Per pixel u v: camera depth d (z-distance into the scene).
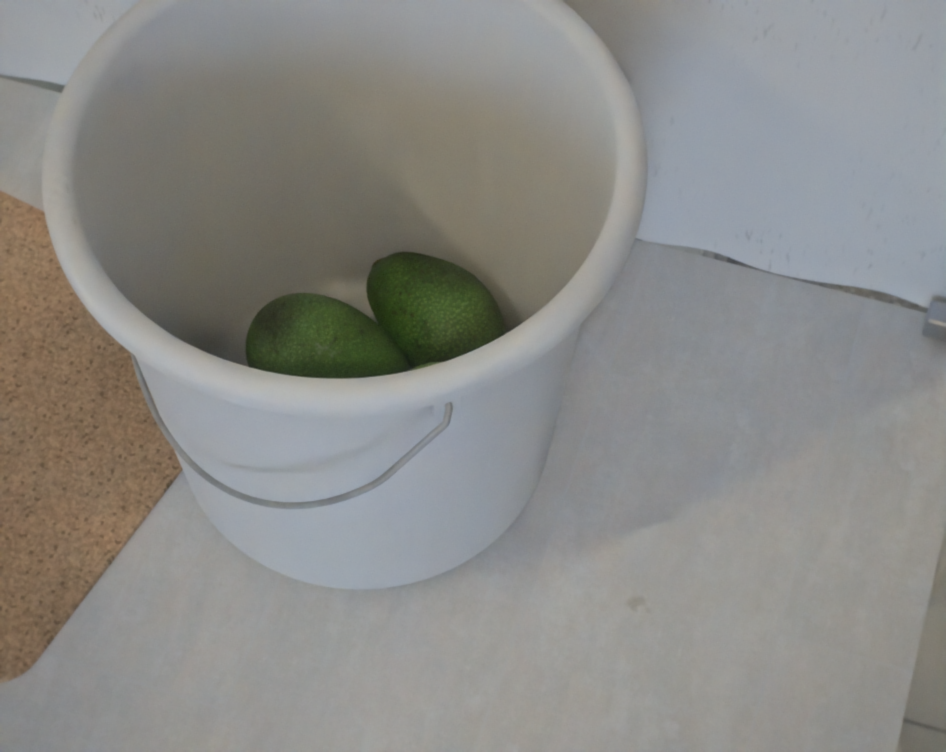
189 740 1.073
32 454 1.174
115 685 1.093
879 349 1.216
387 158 1.147
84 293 0.904
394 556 1.071
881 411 1.190
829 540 1.140
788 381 1.203
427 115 1.112
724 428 1.185
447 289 1.154
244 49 1.058
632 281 1.248
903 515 1.149
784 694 1.085
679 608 1.116
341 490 0.989
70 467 1.169
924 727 1.868
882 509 1.152
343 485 0.983
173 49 1.023
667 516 1.150
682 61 1.121
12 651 1.100
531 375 0.962
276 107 1.101
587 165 1.015
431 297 1.151
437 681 1.092
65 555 1.135
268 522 1.049
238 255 1.172
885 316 1.230
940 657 1.908
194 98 1.058
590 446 1.178
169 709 1.084
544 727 1.076
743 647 1.102
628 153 0.949
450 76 1.081
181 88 1.045
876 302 1.237
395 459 0.962
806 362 1.211
